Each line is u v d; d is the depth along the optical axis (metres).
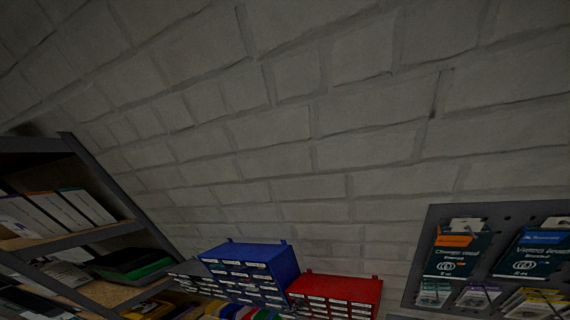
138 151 0.573
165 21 0.339
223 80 0.376
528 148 0.315
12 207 0.592
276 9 0.289
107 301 0.821
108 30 0.374
